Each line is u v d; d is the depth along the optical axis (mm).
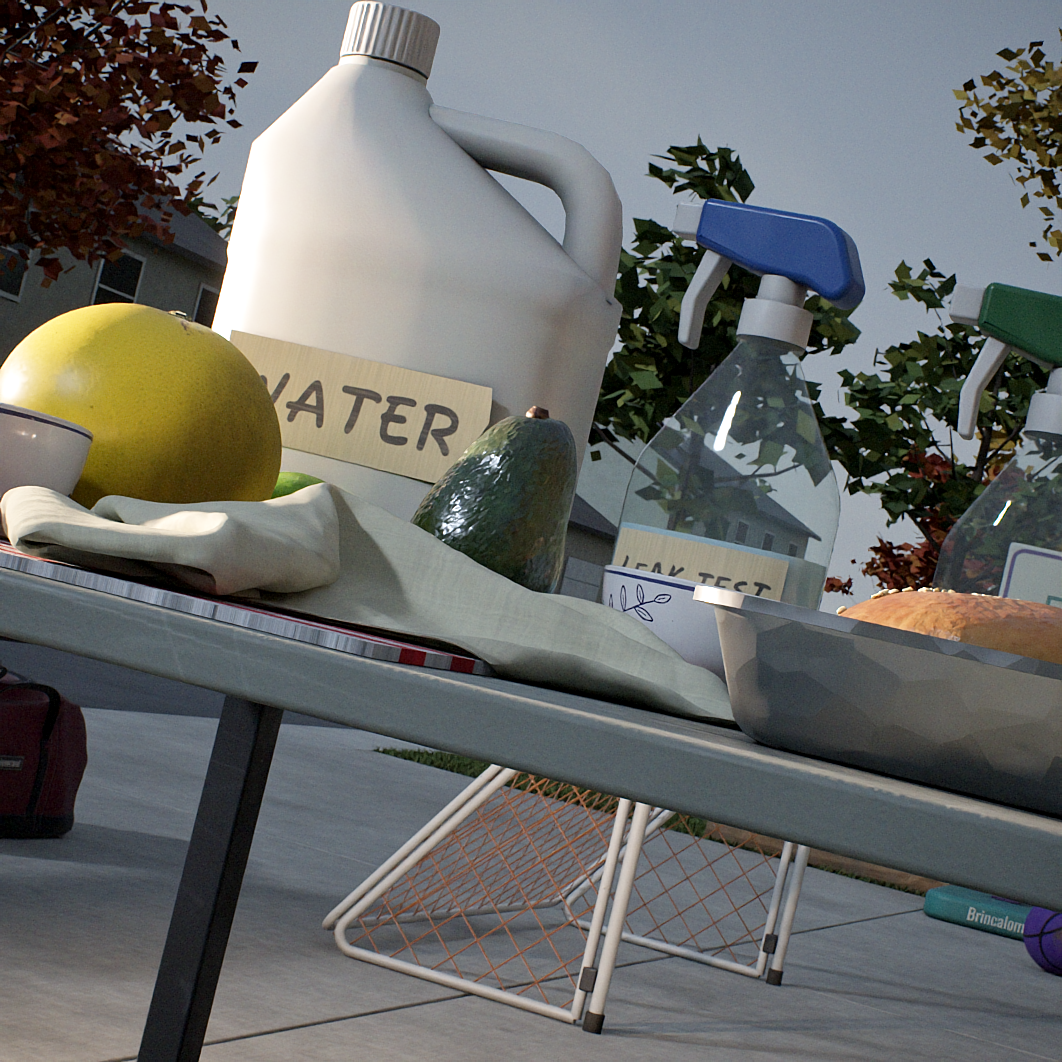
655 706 702
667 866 6571
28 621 621
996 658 588
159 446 866
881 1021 4472
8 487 782
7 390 885
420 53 1097
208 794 1159
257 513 740
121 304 910
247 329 1060
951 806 528
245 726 1157
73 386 867
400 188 1042
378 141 1053
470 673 673
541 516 908
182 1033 1149
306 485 969
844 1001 4632
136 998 3075
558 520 917
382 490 1028
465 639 679
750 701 625
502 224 1033
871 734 611
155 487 869
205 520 680
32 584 623
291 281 1053
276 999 3291
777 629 615
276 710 1167
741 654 623
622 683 695
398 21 1090
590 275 1056
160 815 5067
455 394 1022
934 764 606
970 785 605
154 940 3533
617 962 4442
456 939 4258
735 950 5039
